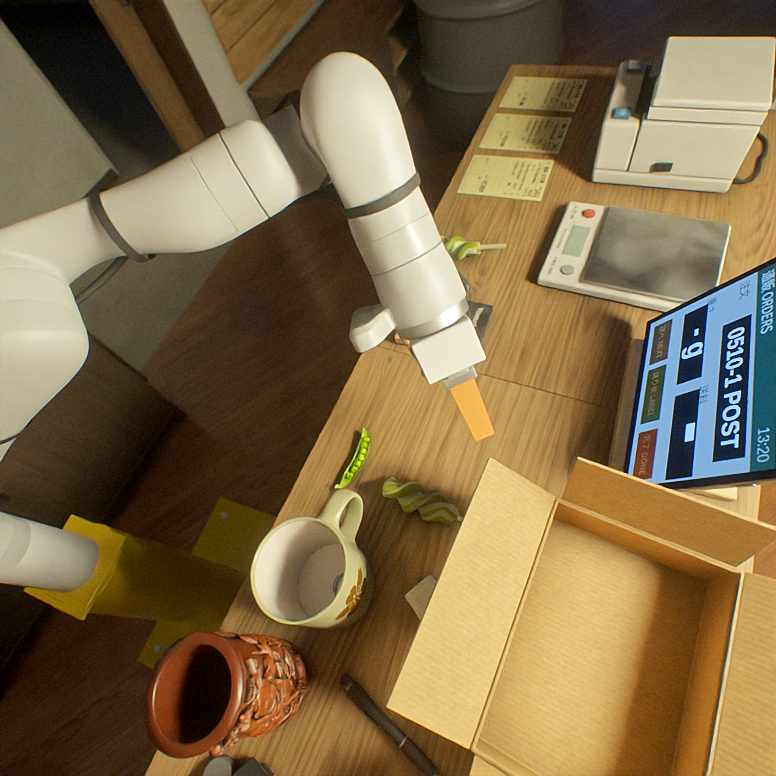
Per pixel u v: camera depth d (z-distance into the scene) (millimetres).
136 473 1686
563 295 685
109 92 3259
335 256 2049
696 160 688
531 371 635
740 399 436
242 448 1666
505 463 581
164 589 935
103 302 2191
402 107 2373
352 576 454
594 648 469
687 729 414
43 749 1314
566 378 621
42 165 2338
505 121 904
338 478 613
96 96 3267
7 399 374
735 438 423
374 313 424
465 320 399
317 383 1741
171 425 1773
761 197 704
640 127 679
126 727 1301
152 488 1656
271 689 409
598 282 653
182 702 411
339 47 1980
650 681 448
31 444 1260
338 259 2036
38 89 2238
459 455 597
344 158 345
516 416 608
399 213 370
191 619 1079
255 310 1982
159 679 386
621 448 537
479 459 589
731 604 415
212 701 452
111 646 1416
